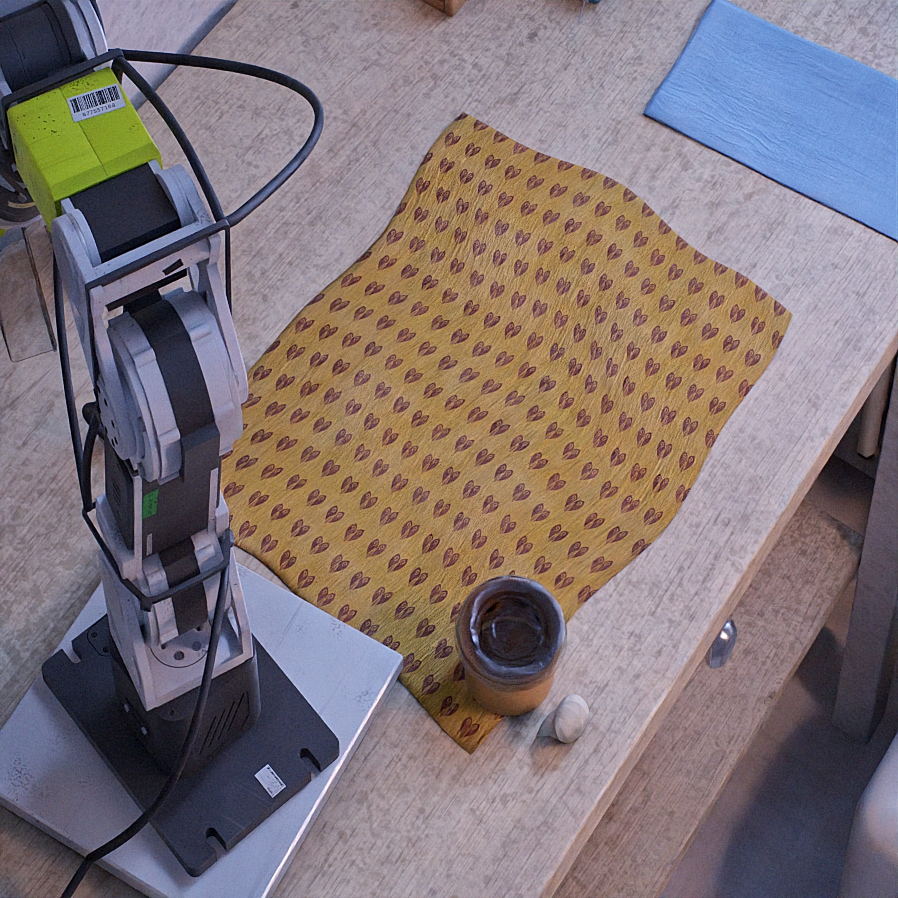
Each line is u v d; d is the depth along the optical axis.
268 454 1.771
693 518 1.740
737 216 1.904
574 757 1.630
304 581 1.708
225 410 1.335
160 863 1.568
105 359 1.319
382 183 1.922
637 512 1.742
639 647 1.679
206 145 1.945
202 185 1.325
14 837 1.595
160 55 1.477
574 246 1.885
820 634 2.651
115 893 1.572
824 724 2.587
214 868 1.566
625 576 1.712
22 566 1.716
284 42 2.011
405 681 1.662
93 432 1.421
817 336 1.835
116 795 1.596
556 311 1.848
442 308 1.849
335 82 1.985
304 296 1.856
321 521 1.737
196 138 1.949
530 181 1.923
